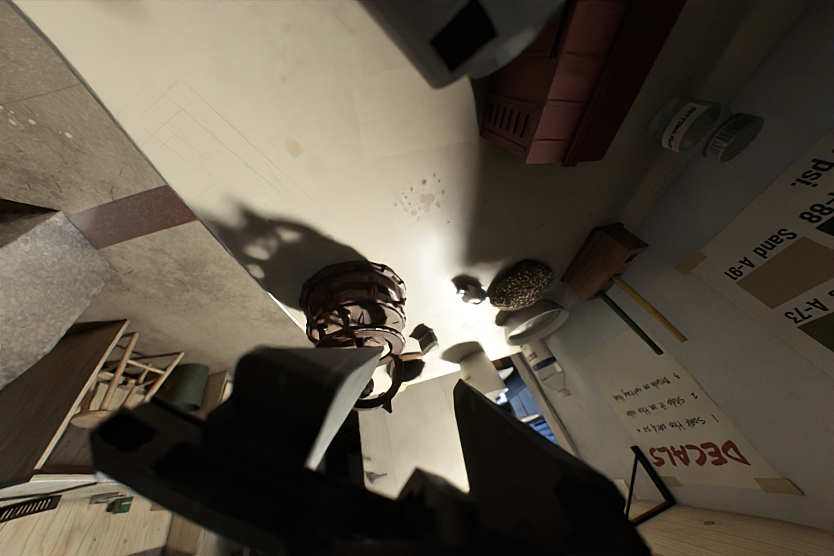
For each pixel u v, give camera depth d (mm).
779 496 227
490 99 153
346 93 137
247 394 57
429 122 162
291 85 127
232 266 1011
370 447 1534
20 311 528
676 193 284
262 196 171
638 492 443
